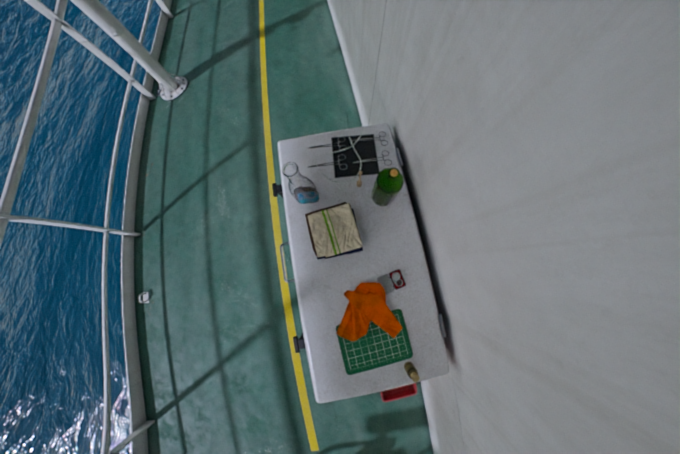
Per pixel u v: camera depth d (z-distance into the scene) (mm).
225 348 1137
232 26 1720
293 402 1078
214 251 1260
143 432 988
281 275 1232
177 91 1526
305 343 613
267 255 1258
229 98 1514
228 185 1355
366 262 660
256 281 1224
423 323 621
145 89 1420
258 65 1590
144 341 1129
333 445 1024
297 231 680
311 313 626
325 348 604
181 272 1229
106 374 872
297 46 1638
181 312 1176
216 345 1139
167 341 1135
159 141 1436
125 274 1156
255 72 1572
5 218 669
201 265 1240
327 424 1052
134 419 964
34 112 783
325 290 641
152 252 1253
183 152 1412
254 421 1047
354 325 606
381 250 668
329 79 1550
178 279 1219
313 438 1031
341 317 624
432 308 630
